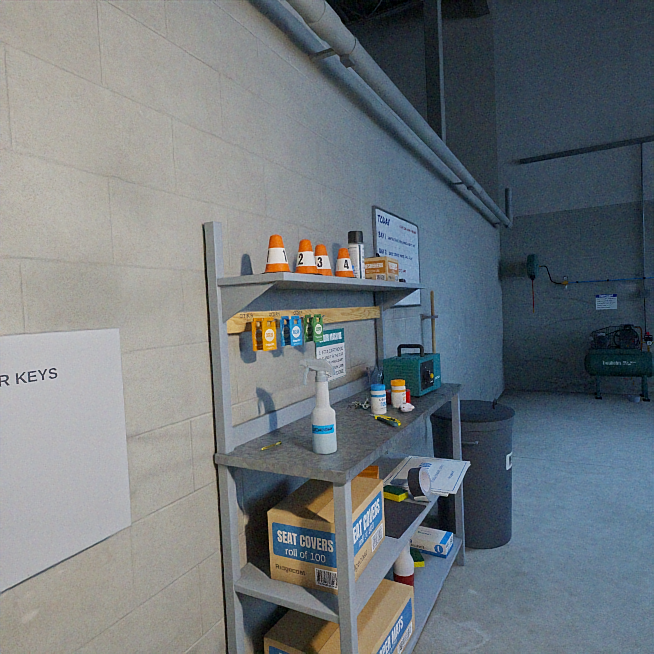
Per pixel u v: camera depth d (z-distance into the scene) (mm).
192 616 1242
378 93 2130
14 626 853
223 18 1412
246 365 1471
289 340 1552
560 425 4674
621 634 1757
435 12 4009
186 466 1236
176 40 1240
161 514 1158
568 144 6171
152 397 1142
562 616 1872
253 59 1541
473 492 2389
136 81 1122
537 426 4676
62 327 946
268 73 1617
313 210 1875
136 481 1095
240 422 1437
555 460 3673
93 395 902
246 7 1515
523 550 2378
